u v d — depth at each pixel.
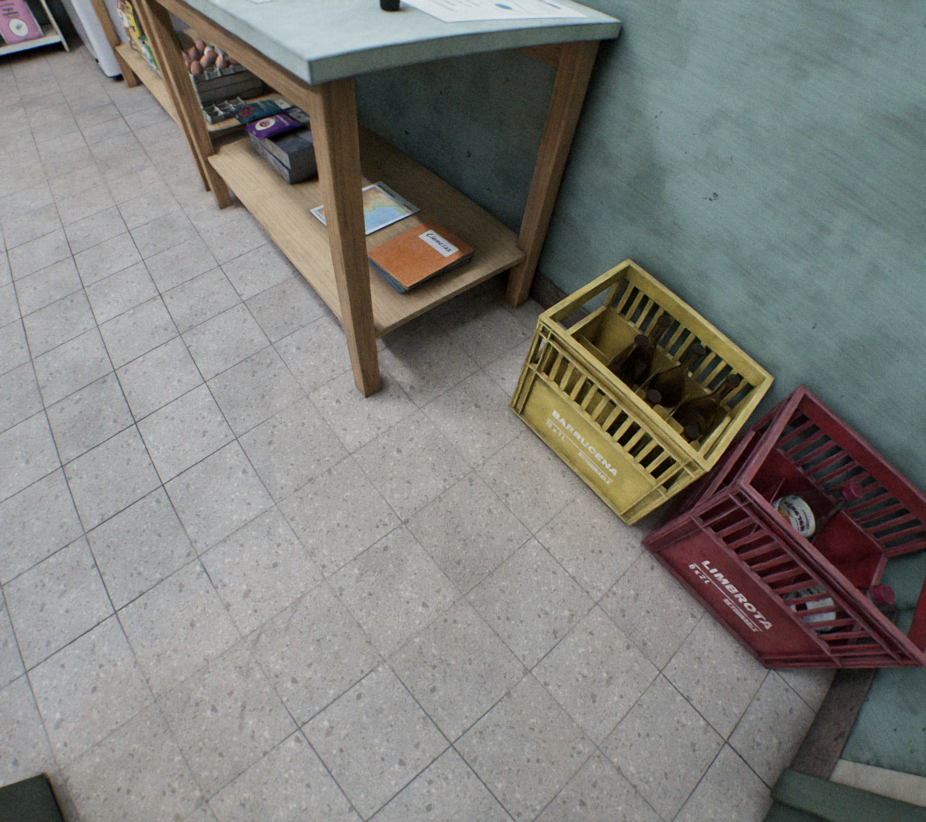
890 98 0.460
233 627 0.762
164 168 1.507
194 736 0.653
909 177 0.488
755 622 0.779
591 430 0.897
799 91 0.536
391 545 0.892
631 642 0.834
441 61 1.037
